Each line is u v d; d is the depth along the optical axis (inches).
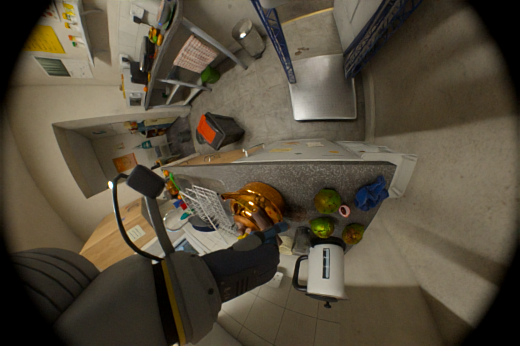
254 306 8.47
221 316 6.53
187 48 14.74
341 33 12.04
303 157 12.94
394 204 12.65
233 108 47.10
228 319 6.21
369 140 23.87
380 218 16.70
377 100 15.75
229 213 20.52
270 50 26.64
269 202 9.79
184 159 63.26
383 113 14.98
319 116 27.55
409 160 8.66
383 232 13.14
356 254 12.49
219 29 16.91
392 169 5.04
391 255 7.94
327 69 19.10
